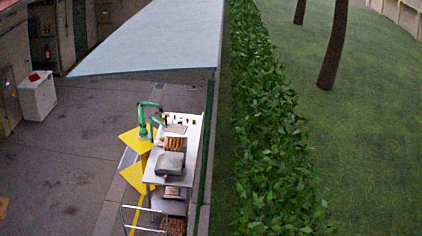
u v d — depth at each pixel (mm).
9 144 4746
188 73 1926
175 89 6964
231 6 7700
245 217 1953
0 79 4156
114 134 5359
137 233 3629
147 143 4046
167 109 6208
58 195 3967
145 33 2561
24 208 3593
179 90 6935
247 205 1989
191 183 3340
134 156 4911
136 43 2328
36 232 3294
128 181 4392
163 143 3854
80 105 6105
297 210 2308
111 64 1975
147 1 8712
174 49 2109
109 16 8768
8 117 4808
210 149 3345
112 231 3599
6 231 3095
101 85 6917
